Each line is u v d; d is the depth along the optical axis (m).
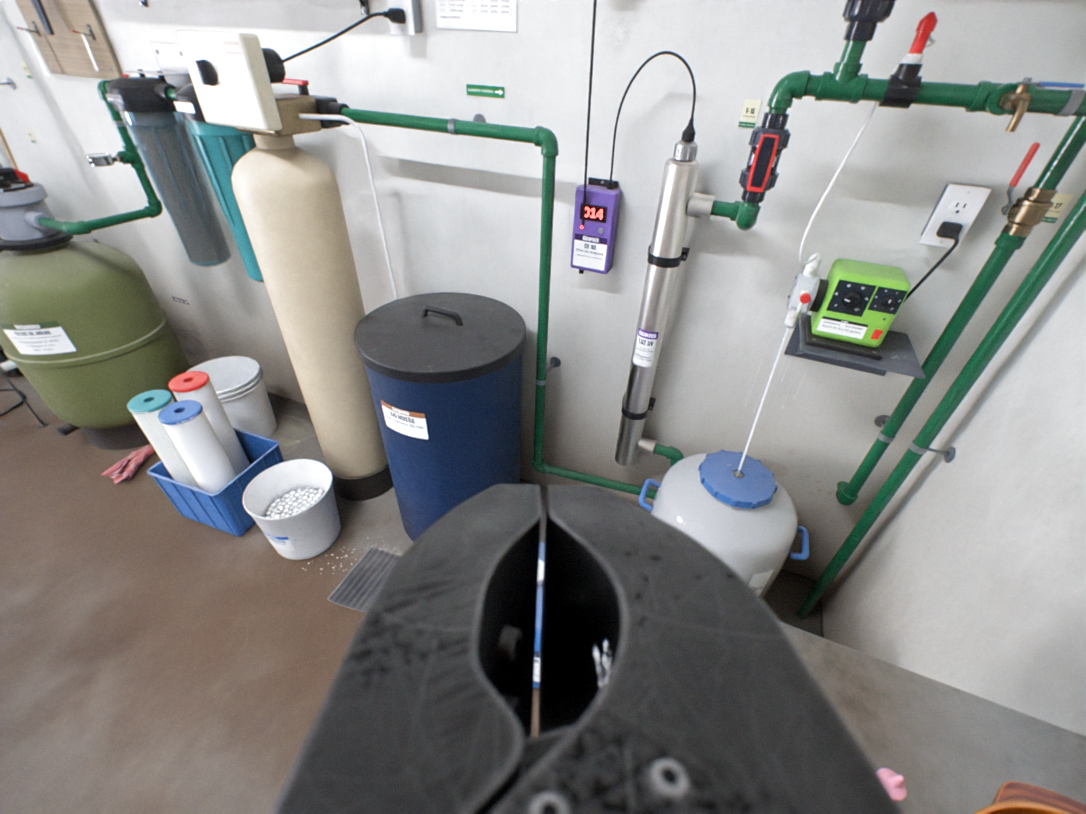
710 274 1.223
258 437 1.775
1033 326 0.926
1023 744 0.503
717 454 1.302
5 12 1.677
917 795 0.464
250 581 1.562
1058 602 0.694
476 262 1.482
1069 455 0.751
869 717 0.518
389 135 1.361
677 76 1.022
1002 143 0.884
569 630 0.101
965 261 1.003
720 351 1.328
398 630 0.065
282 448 2.072
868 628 1.225
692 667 0.061
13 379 2.384
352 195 1.527
